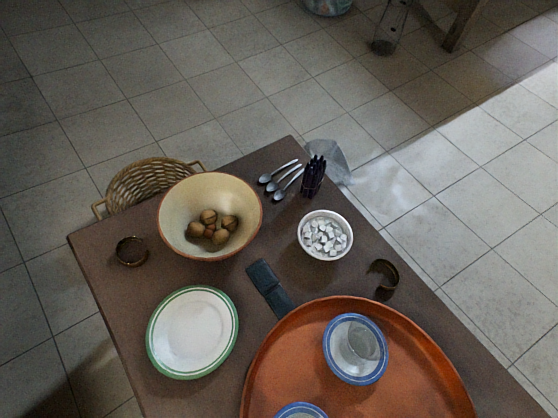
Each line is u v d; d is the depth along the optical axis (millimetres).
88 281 632
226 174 672
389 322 632
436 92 1567
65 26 1574
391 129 1440
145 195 1171
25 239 1084
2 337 951
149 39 1590
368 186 1286
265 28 1706
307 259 681
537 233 1236
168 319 596
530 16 1878
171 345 580
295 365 584
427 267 1139
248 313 620
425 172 1338
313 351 597
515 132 1472
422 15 1843
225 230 660
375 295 656
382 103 1513
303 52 1643
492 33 1797
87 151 1262
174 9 1711
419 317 643
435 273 1131
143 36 1596
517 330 1063
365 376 569
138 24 1632
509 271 1156
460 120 1490
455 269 1144
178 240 644
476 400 585
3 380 905
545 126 1498
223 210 709
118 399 896
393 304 651
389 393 577
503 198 1301
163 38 1603
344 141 1389
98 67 1474
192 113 1398
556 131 1487
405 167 1344
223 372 572
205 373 550
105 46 1540
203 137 1341
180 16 1690
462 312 1074
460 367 607
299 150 822
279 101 1474
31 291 1011
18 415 873
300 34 1705
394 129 1441
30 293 1008
